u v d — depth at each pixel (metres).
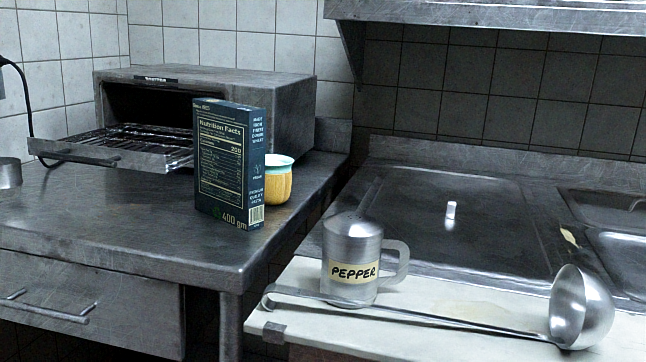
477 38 1.150
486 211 0.928
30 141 0.858
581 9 0.767
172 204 0.875
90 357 1.408
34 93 1.101
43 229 0.746
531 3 0.782
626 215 0.950
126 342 0.758
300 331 0.534
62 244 0.727
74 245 0.721
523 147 1.189
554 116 1.152
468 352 0.515
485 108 1.187
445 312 0.586
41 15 1.092
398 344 0.522
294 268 0.671
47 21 1.110
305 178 1.066
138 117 1.162
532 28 0.792
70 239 0.722
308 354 0.756
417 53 1.194
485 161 1.201
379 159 1.256
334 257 0.567
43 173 1.000
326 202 1.275
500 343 0.533
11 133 1.057
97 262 0.719
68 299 0.765
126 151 0.812
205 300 0.802
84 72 1.240
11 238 0.751
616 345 0.542
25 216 0.788
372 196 0.960
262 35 1.283
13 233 0.747
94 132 1.020
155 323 0.732
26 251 0.750
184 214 0.833
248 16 1.279
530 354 0.518
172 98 1.289
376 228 0.568
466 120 1.206
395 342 0.525
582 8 0.767
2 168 0.807
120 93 1.088
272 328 0.535
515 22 0.796
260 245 0.734
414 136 1.250
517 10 0.790
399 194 0.996
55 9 1.127
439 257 0.727
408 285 0.644
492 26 0.806
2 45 1.008
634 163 1.116
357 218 0.578
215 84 0.957
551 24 0.783
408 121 1.244
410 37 1.188
